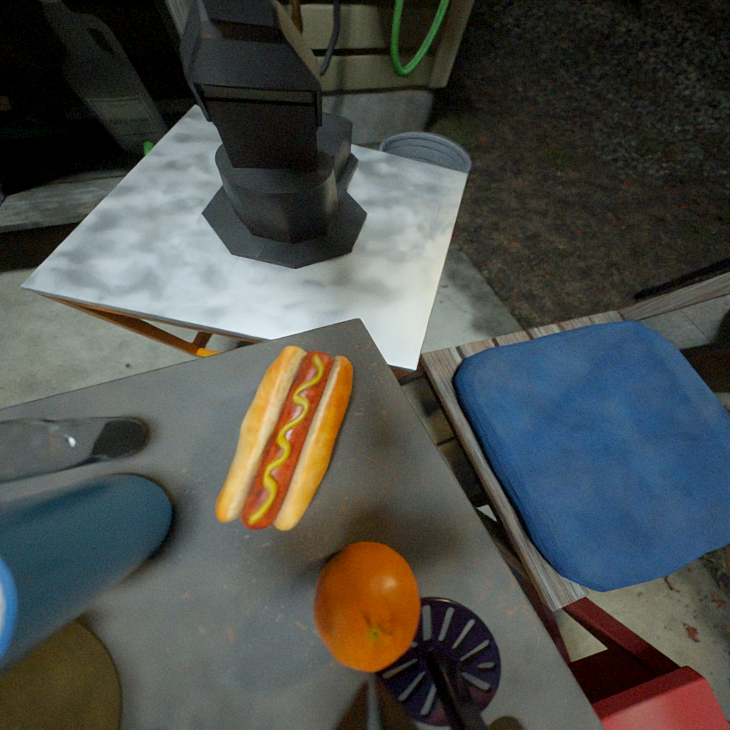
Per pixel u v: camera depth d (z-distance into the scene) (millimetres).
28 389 690
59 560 100
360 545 159
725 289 345
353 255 334
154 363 749
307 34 772
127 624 151
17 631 84
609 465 307
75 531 112
